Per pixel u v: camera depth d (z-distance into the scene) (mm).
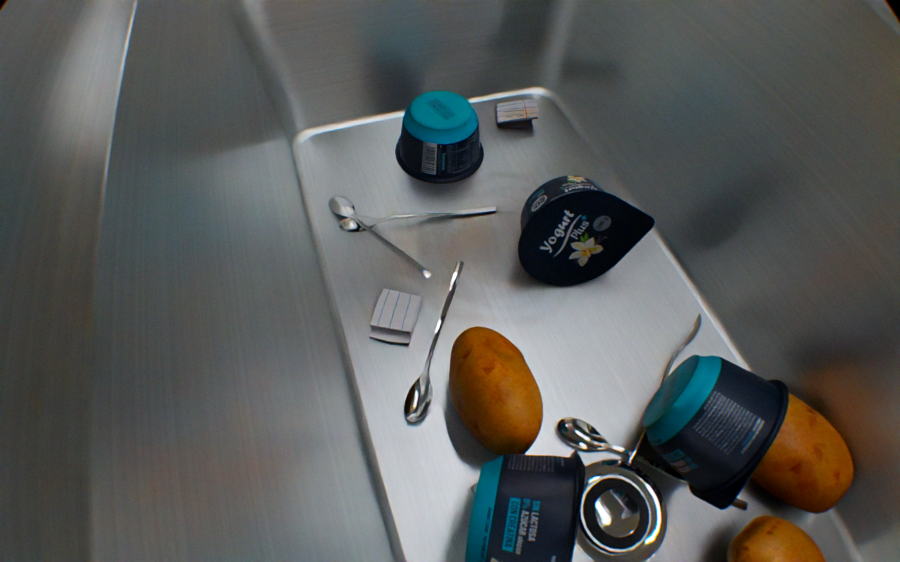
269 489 155
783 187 340
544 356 406
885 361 286
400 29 492
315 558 173
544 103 593
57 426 80
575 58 545
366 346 405
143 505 88
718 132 385
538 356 405
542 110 585
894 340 278
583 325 423
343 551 210
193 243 163
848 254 301
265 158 355
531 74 591
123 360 99
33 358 84
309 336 301
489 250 464
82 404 83
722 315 425
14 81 92
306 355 276
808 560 265
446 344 408
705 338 420
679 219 451
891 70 238
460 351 340
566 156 541
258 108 395
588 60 524
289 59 476
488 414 303
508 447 308
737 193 382
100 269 101
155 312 121
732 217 392
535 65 582
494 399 302
